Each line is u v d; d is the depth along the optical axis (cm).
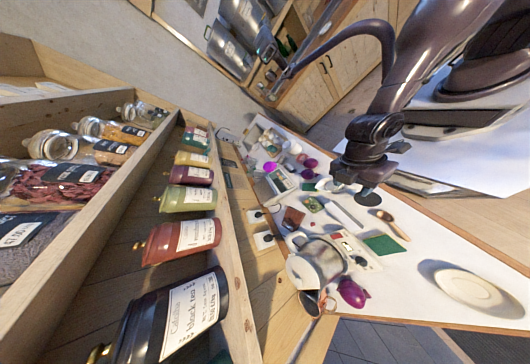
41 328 15.1
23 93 37.0
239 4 78.1
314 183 53.3
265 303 35.5
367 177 19.4
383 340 80.5
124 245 29.7
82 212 19.4
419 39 9.9
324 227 47.8
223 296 22.8
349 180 20.6
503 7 16.4
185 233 27.4
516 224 59.0
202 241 28.9
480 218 66.0
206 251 38.2
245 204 67.1
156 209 40.3
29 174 21.9
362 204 33.8
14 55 51.5
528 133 29.6
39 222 17.5
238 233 49.7
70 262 16.8
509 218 60.5
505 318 20.5
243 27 88.1
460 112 29.8
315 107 136.9
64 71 64.4
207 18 92.2
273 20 95.3
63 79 66.5
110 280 24.7
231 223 33.1
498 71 22.3
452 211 72.8
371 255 35.0
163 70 107.7
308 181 58.4
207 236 29.9
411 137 43.6
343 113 139.7
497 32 18.5
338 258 37.3
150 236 24.2
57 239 16.1
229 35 89.4
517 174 29.4
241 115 165.7
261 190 71.9
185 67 110.4
